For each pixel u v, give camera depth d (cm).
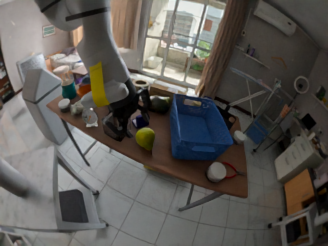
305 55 94.3
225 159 45.3
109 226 67.4
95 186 88.5
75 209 48.4
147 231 70.9
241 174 40.0
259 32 125.2
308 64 99.4
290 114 115.8
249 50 155.6
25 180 21.6
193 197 98.0
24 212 14.5
